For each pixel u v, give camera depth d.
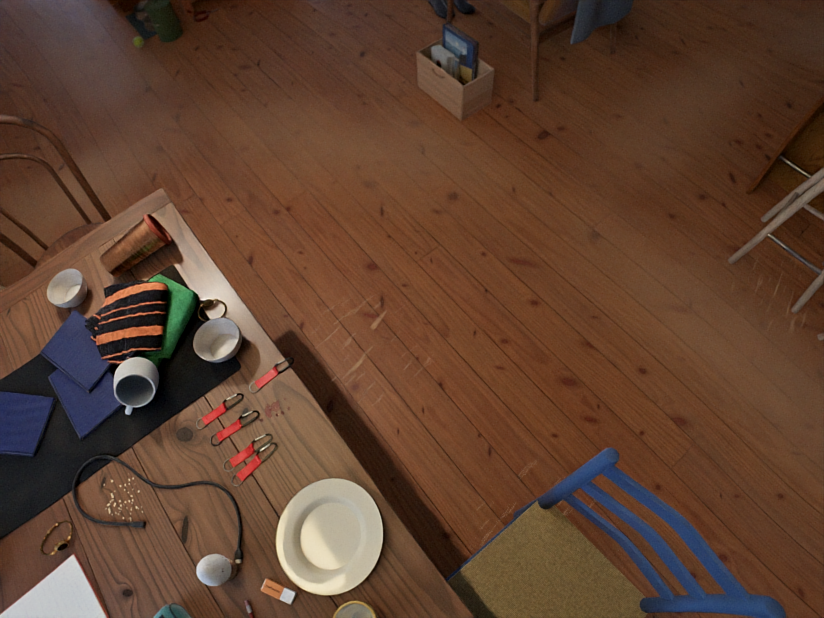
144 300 1.072
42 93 2.742
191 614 0.840
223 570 0.805
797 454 1.629
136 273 1.192
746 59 2.643
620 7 2.203
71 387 1.041
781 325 1.864
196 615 0.839
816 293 1.924
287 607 0.846
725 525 1.538
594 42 2.720
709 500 1.579
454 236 2.122
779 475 1.600
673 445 1.672
